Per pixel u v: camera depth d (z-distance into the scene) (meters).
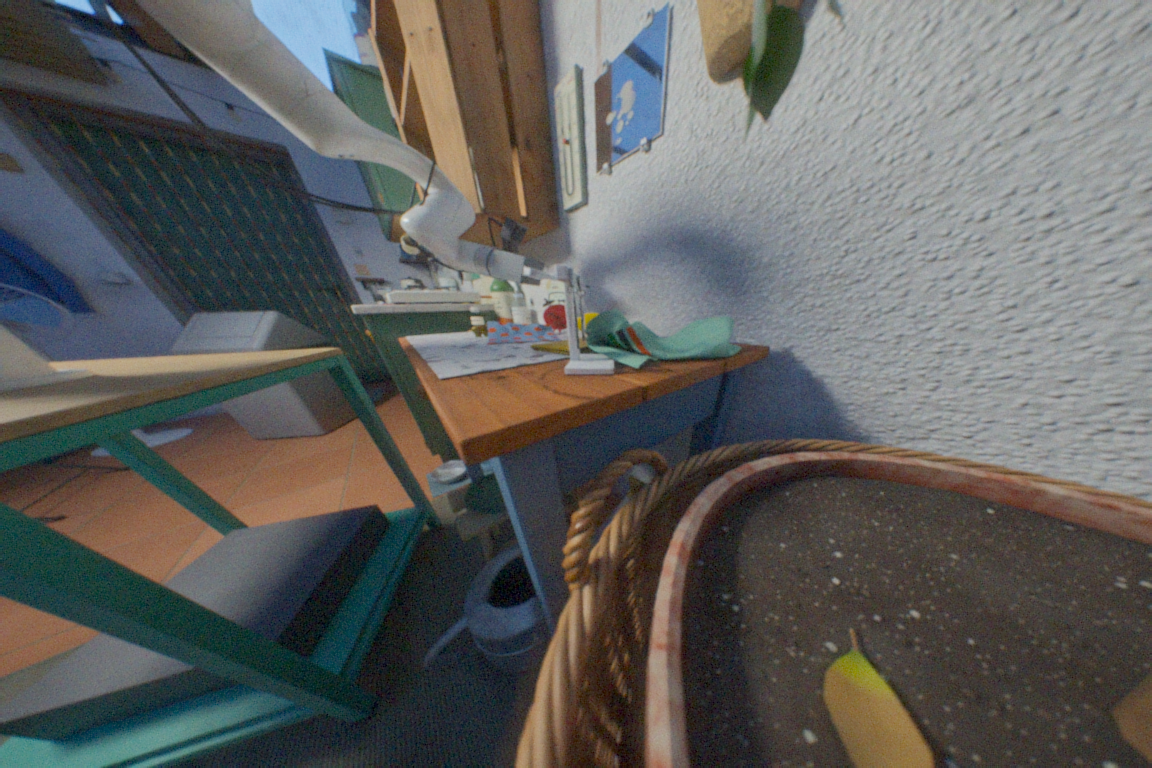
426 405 0.934
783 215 0.296
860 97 0.229
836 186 0.258
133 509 0.869
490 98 0.447
